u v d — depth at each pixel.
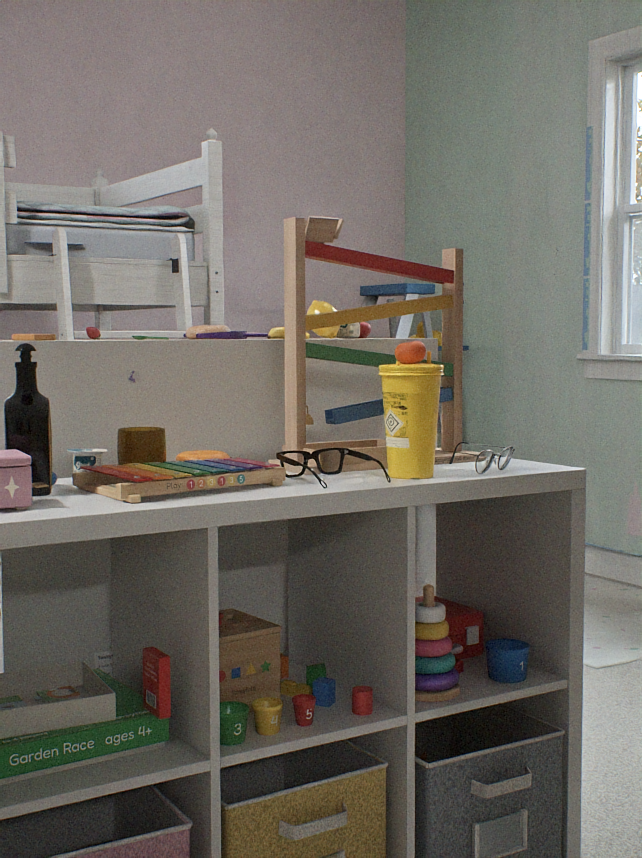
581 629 2.005
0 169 3.190
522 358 5.015
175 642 1.715
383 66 5.577
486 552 2.174
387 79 5.595
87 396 1.933
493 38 5.079
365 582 1.900
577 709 2.013
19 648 1.901
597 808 2.388
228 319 5.221
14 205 3.236
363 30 5.500
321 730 1.746
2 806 1.473
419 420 1.831
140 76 4.909
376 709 1.843
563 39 4.709
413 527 1.795
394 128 5.639
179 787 1.728
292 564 2.108
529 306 4.960
